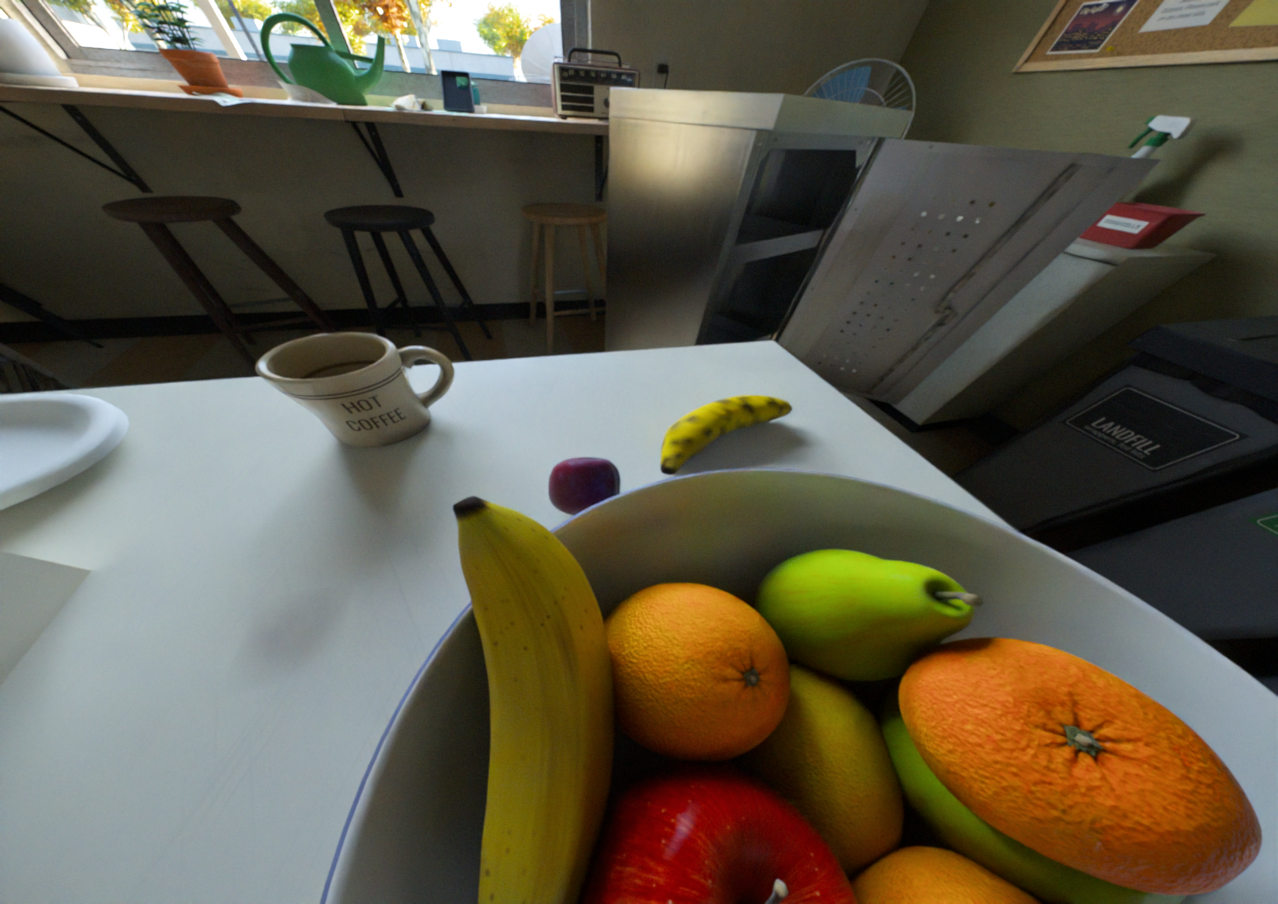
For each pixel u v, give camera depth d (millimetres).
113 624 198
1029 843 86
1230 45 810
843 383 1377
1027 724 93
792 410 380
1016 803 86
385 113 1025
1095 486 854
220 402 340
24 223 1271
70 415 295
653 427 347
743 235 1085
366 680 186
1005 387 1253
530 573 112
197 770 158
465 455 306
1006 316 1050
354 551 237
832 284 1104
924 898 100
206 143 1207
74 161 1176
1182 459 725
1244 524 683
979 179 835
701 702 116
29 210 1247
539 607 112
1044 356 1127
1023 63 1107
